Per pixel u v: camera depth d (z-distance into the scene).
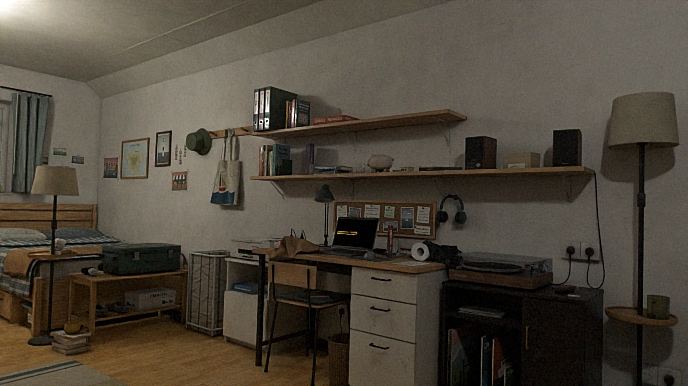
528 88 2.515
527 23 2.533
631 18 2.225
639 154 2.053
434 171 2.578
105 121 5.697
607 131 2.269
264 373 2.799
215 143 4.268
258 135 3.563
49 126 5.343
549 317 2.000
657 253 2.122
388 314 2.312
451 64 2.808
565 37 2.408
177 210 4.617
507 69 2.592
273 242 3.206
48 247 4.326
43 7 3.478
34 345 3.197
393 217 3.007
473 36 2.727
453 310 2.368
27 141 5.071
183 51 4.339
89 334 3.132
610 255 2.239
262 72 3.896
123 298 3.933
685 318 2.048
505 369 2.151
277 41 3.717
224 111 4.202
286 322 3.280
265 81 3.868
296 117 3.306
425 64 2.921
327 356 3.157
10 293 3.618
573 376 1.931
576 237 2.336
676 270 2.075
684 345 2.046
